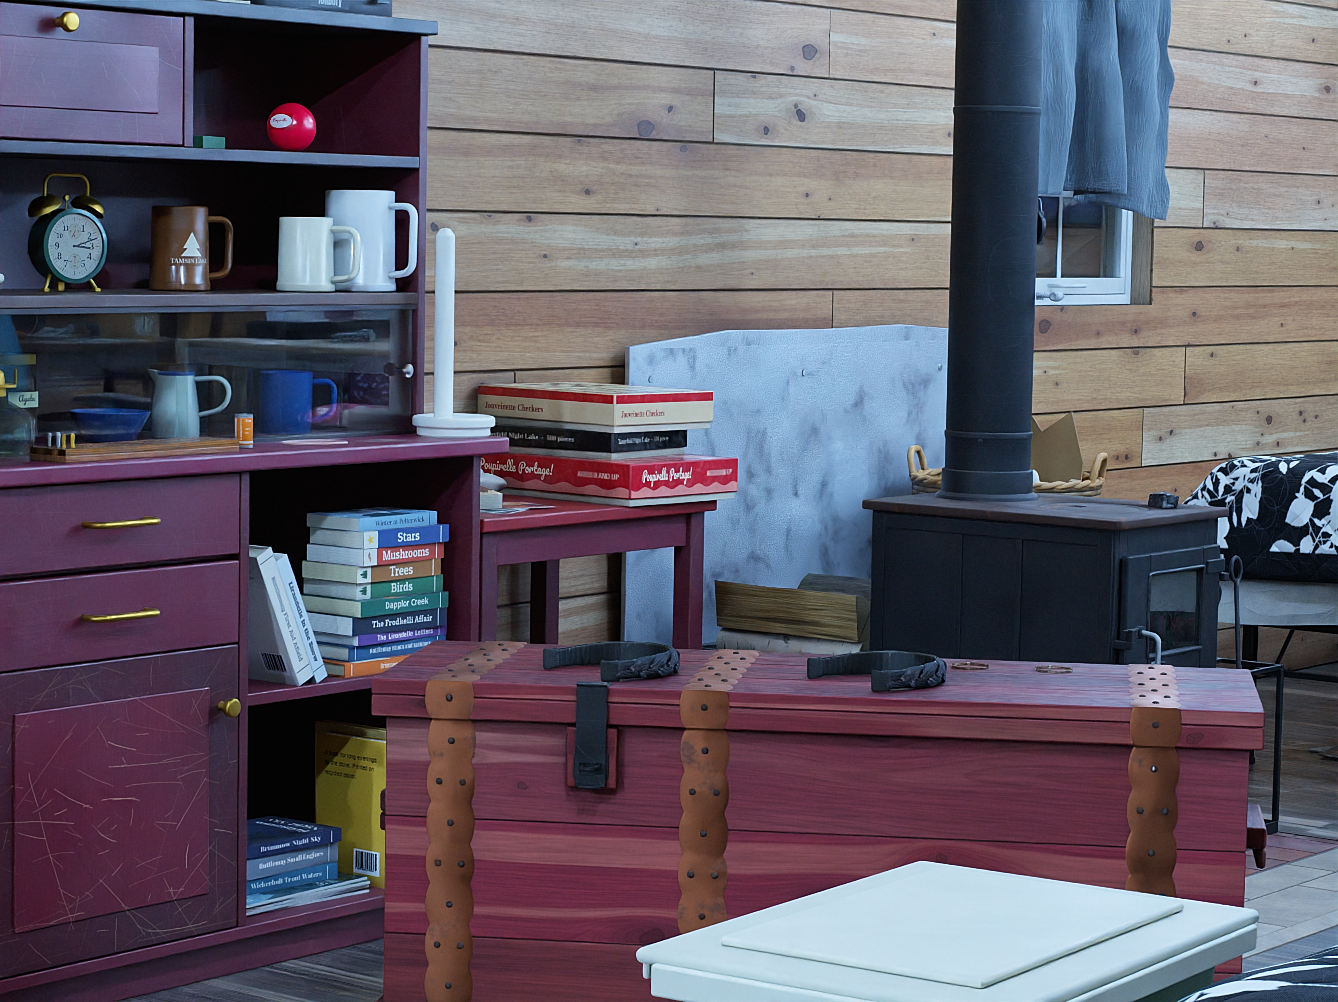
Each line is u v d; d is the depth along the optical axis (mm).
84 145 4379
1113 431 7218
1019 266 5537
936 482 6250
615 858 3950
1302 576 6367
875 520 5534
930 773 3889
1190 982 2431
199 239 4718
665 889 3945
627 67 5766
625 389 5410
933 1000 2180
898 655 4074
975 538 5412
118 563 4322
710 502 5389
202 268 4727
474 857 3974
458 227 5437
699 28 5923
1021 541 5351
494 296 5522
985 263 5528
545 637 5595
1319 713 7298
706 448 5960
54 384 4742
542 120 5591
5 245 4651
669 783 3933
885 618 5537
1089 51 6829
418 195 4917
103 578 4302
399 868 3988
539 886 3966
